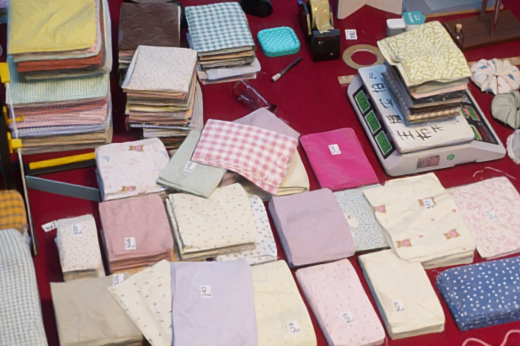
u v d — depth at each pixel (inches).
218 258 105.92
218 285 101.39
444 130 116.81
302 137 119.97
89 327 98.33
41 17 115.63
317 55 129.87
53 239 109.49
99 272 103.83
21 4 117.20
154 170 111.84
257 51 131.72
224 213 107.81
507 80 127.04
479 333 102.61
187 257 105.27
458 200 114.10
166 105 116.25
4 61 129.09
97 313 99.50
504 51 133.02
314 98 125.87
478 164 118.83
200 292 100.65
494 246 109.82
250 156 112.63
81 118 116.07
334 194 113.44
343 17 136.63
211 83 127.24
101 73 116.45
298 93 126.42
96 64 113.43
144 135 117.71
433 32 117.38
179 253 106.51
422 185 113.72
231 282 101.74
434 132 116.54
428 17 137.42
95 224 111.08
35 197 113.53
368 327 101.43
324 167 116.69
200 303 99.71
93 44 113.74
